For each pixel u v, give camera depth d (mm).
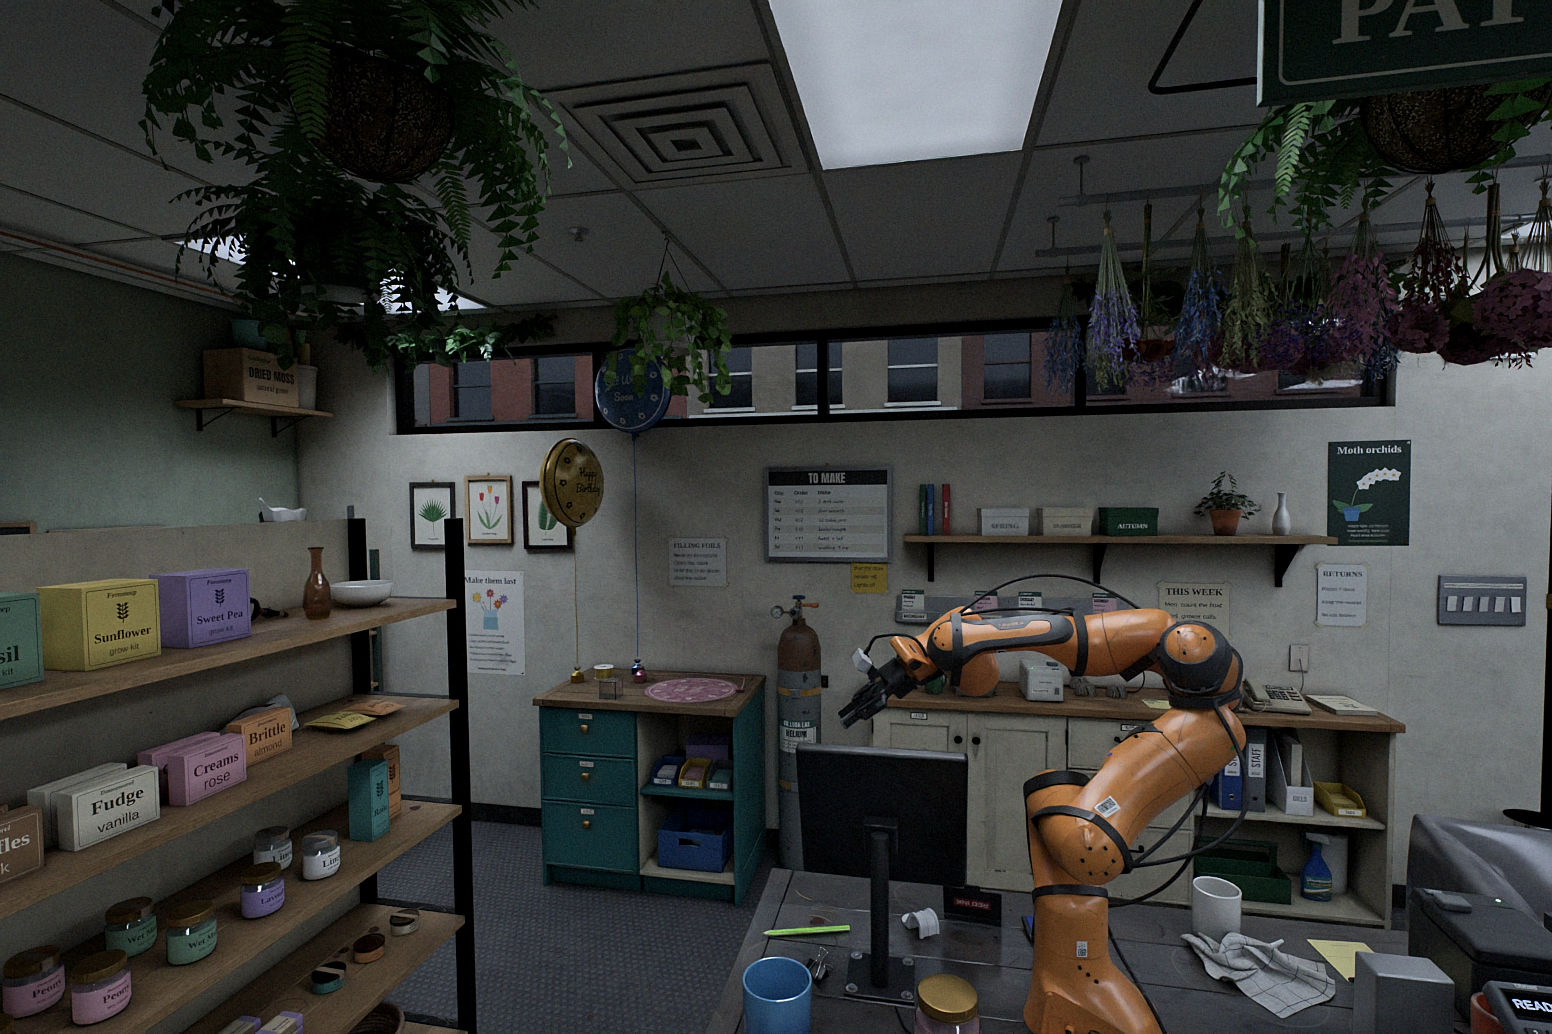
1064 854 1096
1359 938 1439
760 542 3696
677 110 1867
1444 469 3069
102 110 1851
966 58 1647
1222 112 1913
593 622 3906
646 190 2372
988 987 1307
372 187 2329
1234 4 1485
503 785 4061
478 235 2770
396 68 1196
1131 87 1789
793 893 1618
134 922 1531
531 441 3936
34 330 2998
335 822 2128
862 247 2946
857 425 3570
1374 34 883
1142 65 1697
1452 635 3088
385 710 2041
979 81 1740
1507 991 1017
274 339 1801
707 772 3382
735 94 1774
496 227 1616
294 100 1045
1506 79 866
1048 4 1466
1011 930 1475
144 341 3419
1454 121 1229
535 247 2910
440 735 4131
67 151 2068
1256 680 3091
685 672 3781
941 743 3184
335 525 2239
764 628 3711
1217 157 2173
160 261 3040
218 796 1522
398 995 2674
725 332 2734
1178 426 3273
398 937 2149
